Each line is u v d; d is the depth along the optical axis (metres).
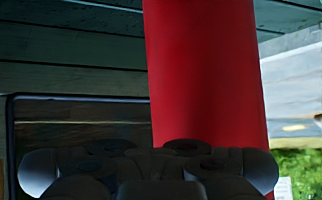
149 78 0.259
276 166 0.170
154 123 0.253
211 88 0.237
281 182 3.115
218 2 0.243
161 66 0.248
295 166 17.703
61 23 0.449
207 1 0.243
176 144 0.175
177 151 0.169
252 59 0.249
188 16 0.242
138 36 0.510
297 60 4.331
